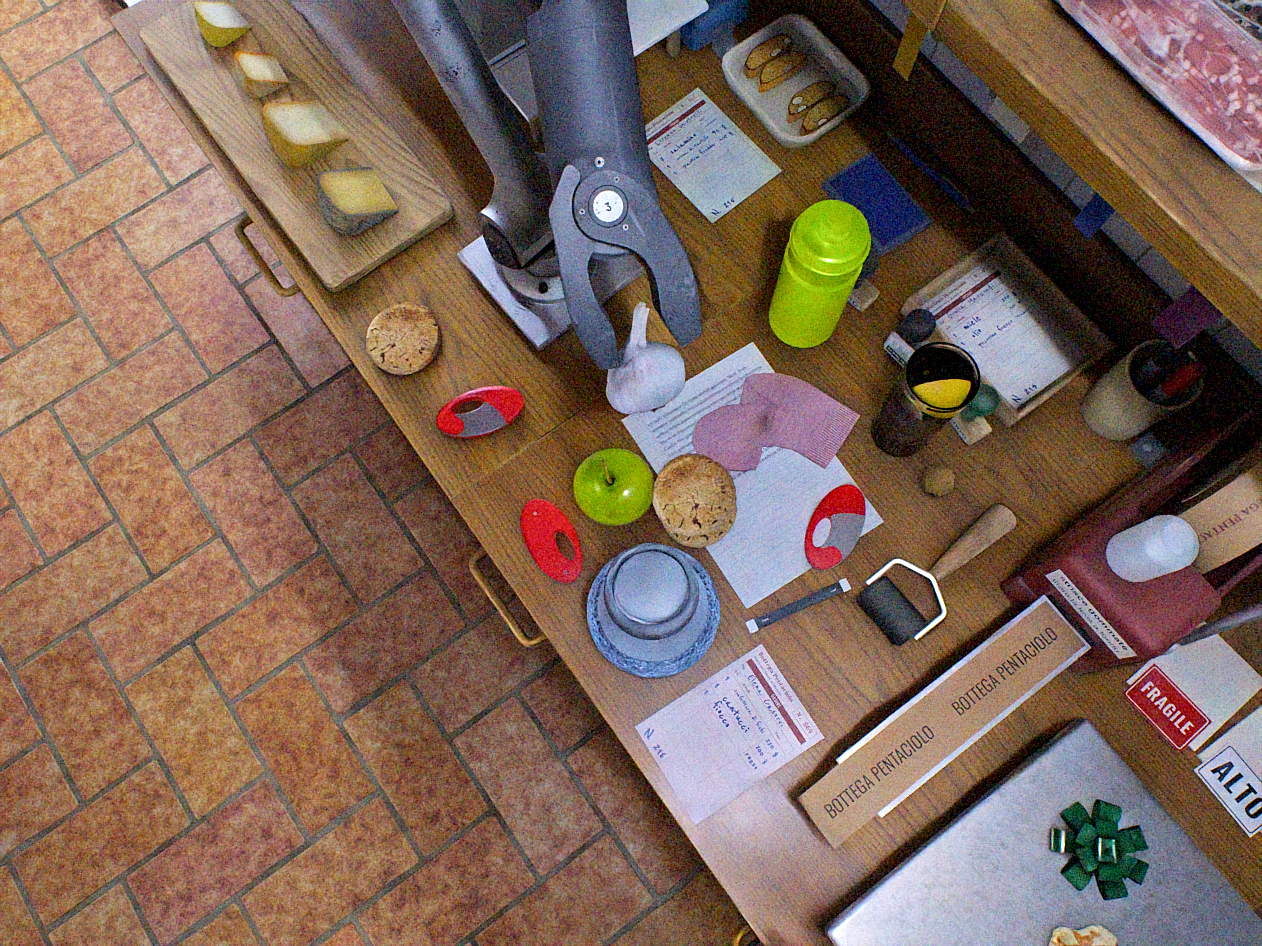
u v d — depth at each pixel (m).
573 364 0.992
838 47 1.076
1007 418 0.947
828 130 1.050
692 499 0.883
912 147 1.056
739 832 0.858
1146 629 0.753
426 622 1.823
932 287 0.977
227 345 2.000
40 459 1.938
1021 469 0.948
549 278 0.983
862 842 0.853
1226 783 0.856
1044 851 0.778
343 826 1.722
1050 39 0.543
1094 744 0.800
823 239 0.819
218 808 1.738
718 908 1.667
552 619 0.917
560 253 0.564
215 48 1.095
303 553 1.868
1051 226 0.957
